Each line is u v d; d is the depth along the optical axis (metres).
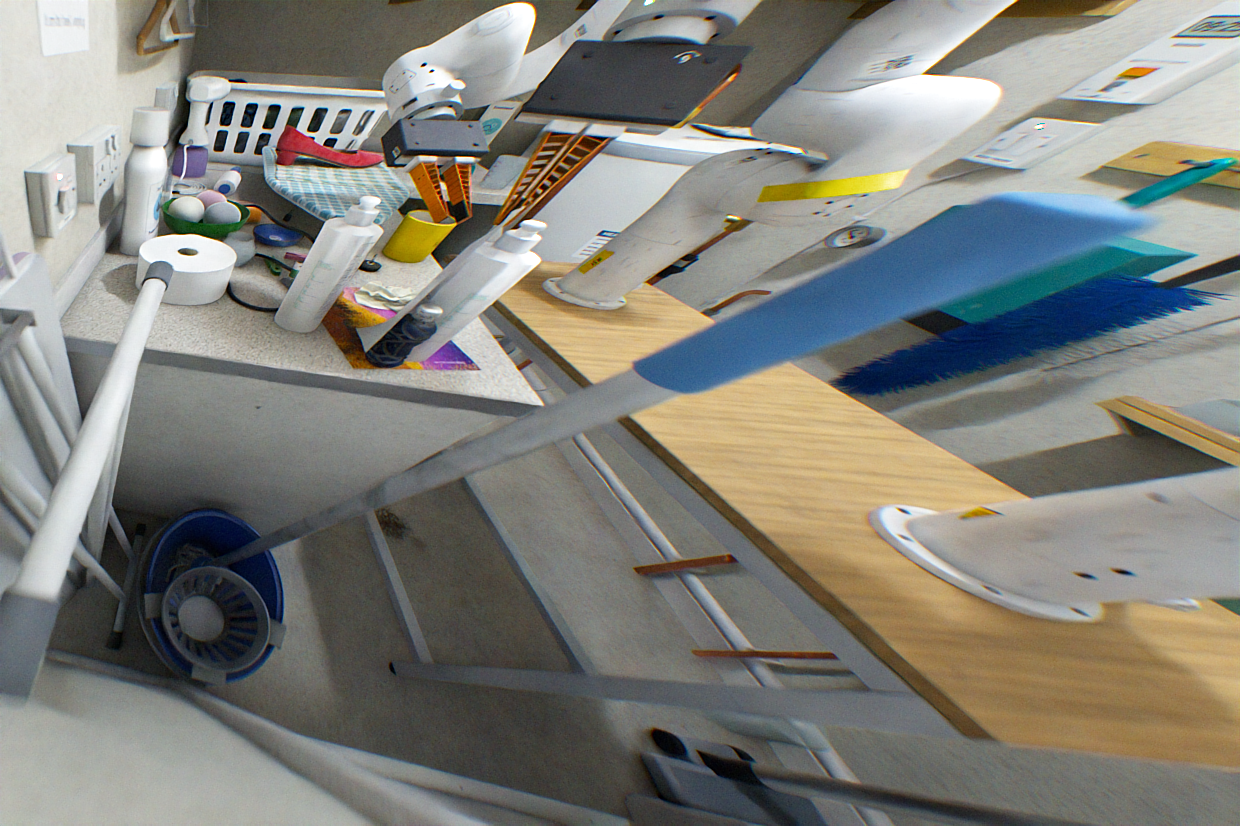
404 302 0.622
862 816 0.729
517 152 1.359
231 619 0.989
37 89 0.374
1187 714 0.313
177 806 0.161
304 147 0.925
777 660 0.868
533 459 1.393
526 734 0.845
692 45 0.318
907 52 0.442
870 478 0.475
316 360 0.532
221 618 0.886
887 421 0.549
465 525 1.199
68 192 0.427
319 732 0.838
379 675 0.915
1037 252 0.118
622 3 0.470
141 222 0.691
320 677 0.909
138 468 0.907
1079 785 0.584
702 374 0.180
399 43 1.196
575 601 1.047
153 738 0.282
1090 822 0.573
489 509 1.113
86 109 0.509
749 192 0.560
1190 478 0.314
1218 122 0.603
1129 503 0.325
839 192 0.499
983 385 0.726
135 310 0.335
